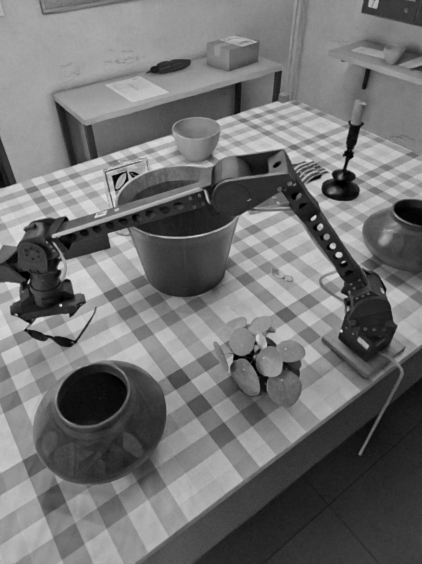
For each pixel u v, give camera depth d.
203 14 2.400
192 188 0.744
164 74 2.333
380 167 1.616
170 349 1.019
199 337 1.043
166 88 2.182
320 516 1.458
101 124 2.412
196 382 0.951
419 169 1.600
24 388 0.949
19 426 0.884
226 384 0.946
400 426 1.686
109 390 0.915
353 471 1.564
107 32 2.158
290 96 2.072
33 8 1.919
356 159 1.663
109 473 0.728
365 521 1.444
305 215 0.752
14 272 0.853
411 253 1.109
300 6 1.814
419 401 1.763
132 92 2.149
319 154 1.698
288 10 2.715
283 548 1.391
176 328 1.065
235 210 0.720
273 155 0.732
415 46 2.315
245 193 0.696
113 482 0.799
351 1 2.507
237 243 1.303
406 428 1.680
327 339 1.011
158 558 1.175
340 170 1.462
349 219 1.381
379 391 1.535
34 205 1.474
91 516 0.757
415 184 1.525
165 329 1.063
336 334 1.022
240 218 1.396
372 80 2.601
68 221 0.821
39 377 0.969
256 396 0.923
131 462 0.740
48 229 0.837
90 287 1.177
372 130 2.742
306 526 1.436
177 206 0.778
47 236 0.785
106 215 0.784
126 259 1.259
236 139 1.806
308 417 0.885
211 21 2.452
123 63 2.292
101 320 1.089
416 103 2.437
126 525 0.745
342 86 2.792
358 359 0.968
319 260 1.239
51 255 0.824
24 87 2.078
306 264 1.228
